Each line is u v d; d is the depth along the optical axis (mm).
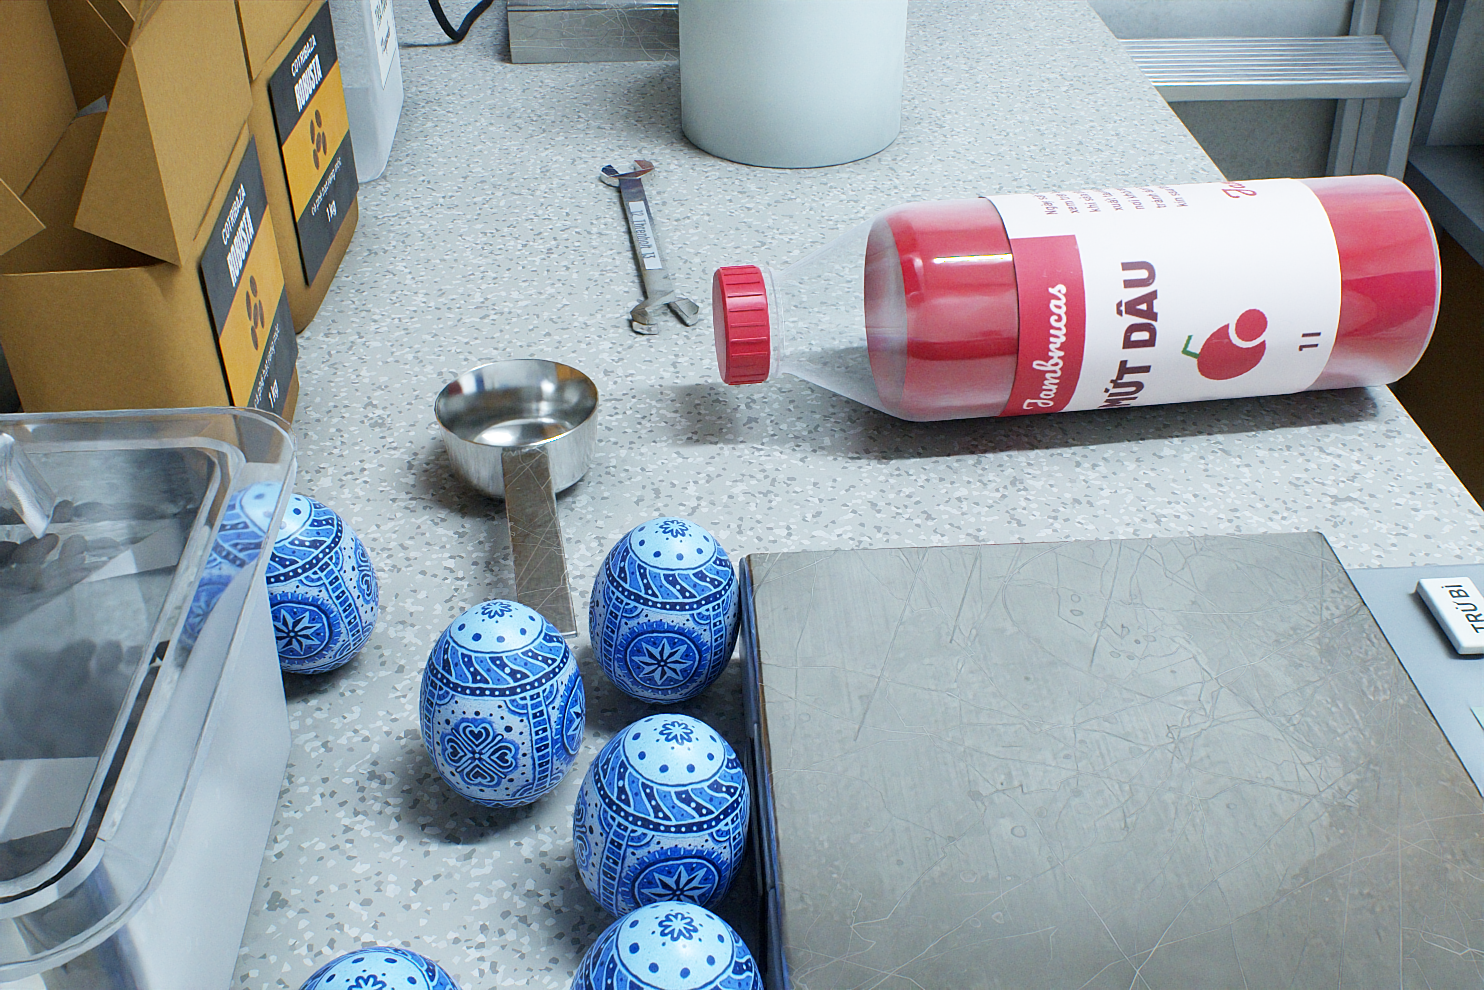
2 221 409
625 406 575
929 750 360
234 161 489
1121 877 329
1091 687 378
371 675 451
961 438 557
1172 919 319
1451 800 347
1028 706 373
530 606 431
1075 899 324
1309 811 344
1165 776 353
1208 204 533
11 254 455
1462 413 1617
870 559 421
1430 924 318
